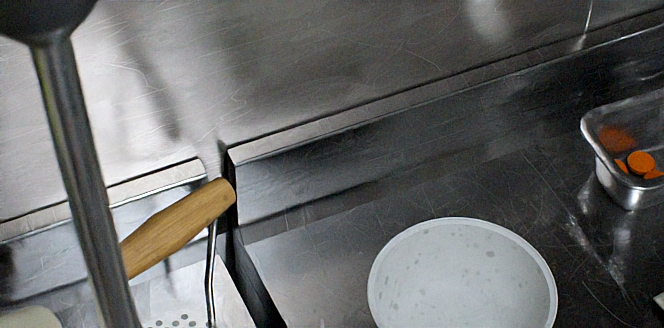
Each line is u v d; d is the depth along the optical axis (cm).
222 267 115.4
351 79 112.5
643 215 120.5
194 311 111.6
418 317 111.9
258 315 121.0
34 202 105.7
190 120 107.1
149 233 94.2
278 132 113.3
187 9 97.9
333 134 113.3
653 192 117.9
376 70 113.1
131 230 110.4
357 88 113.7
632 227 119.5
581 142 126.6
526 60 119.8
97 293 50.5
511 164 124.4
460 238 112.2
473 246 112.5
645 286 115.0
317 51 107.9
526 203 121.2
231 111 108.6
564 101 125.6
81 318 111.3
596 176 123.6
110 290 50.3
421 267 113.0
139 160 107.8
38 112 98.5
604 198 121.8
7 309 101.8
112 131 103.8
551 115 126.3
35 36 42.0
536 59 119.9
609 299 113.9
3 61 93.2
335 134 113.4
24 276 108.4
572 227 119.4
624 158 125.0
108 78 99.3
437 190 122.0
